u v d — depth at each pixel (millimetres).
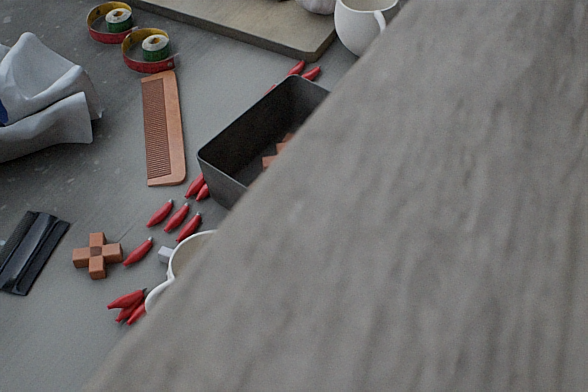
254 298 224
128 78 986
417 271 228
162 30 1048
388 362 209
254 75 979
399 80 282
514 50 291
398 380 205
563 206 241
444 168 253
